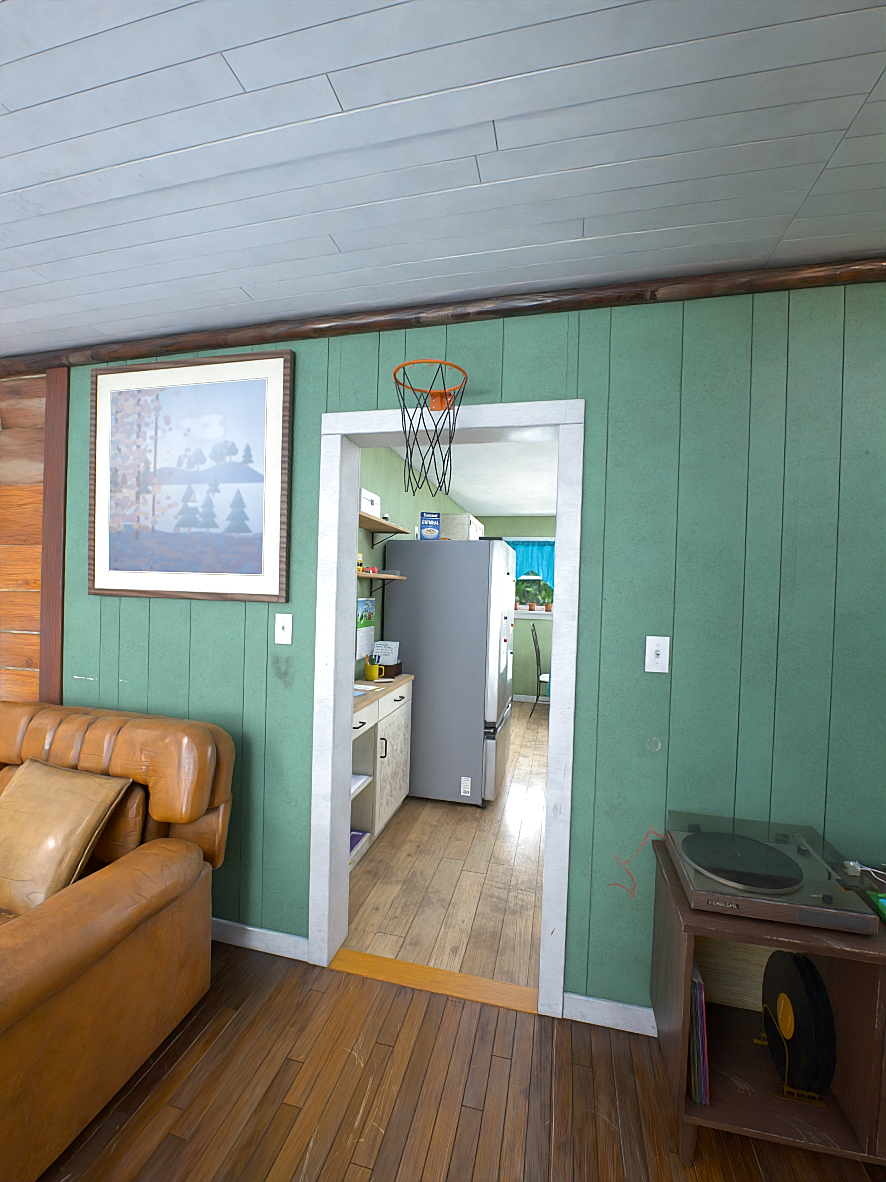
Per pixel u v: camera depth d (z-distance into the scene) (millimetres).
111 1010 1271
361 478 2997
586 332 1631
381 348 1795
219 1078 1403
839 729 1470
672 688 1577
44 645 2147
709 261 1482
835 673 1472
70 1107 1163
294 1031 1567
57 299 1739
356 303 1748
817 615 1482
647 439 1590
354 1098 1362
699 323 1552
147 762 1642
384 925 2087
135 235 1416
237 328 1883
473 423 1700
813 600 1484
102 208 1312
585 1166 1209
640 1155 1236
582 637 1640
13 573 2208
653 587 1588
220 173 1194
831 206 1251
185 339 1933
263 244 1449
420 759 3328
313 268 1561
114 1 829
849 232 1338
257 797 1922
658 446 1582
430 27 871
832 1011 1271
